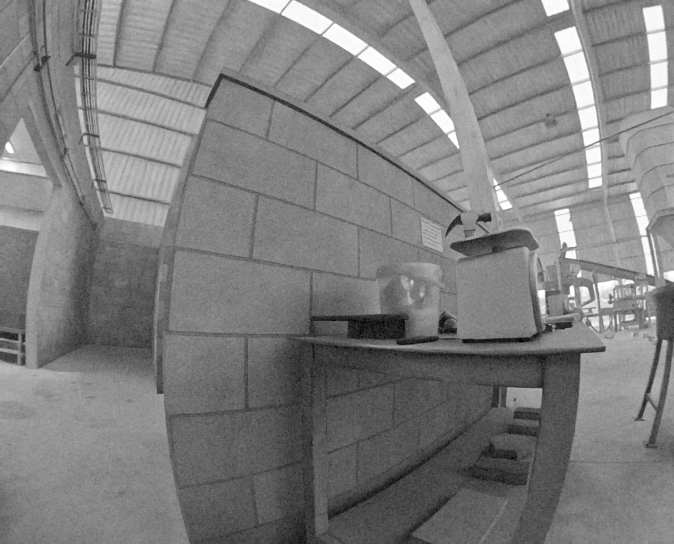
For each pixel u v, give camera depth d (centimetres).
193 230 57.7
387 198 112.0
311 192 84.0
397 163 120.1
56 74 97.9
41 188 277.2
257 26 513.3
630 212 999.8
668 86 320.8
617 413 115.4
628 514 32.1
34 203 316.2
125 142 521.9
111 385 203.3
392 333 59.3
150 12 349.1
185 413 49.5
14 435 53.6
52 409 104.8
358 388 85.8
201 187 59.8
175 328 52.0
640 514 27.8
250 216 68.6
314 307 78.8
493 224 224.6
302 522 61.5
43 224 188.9
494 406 157.5
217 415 54.5
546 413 24.4
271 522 55.3
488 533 44.9
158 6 342.5
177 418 48.0
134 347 497.3
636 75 396.1
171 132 616.2
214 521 45.4
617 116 612.2
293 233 77.4
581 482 66.1
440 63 281.5
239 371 60.5
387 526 56.3
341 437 77.8
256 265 68.1
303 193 81.8
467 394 144.0
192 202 58.0
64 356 259.9
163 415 164.9
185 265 55.5
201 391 53.3
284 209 76.3
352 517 61.6
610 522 34.5
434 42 289.9
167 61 543.2
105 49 391.1
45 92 92.4
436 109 917.5
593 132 754.8
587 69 493.8
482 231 197.5
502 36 531.4
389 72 743.7
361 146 105.7
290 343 71.6
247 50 596.0
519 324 34.6
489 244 44.0
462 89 259.3
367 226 100.2
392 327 59.7
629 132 497.1
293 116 83.0
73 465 64.0
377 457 87.1
